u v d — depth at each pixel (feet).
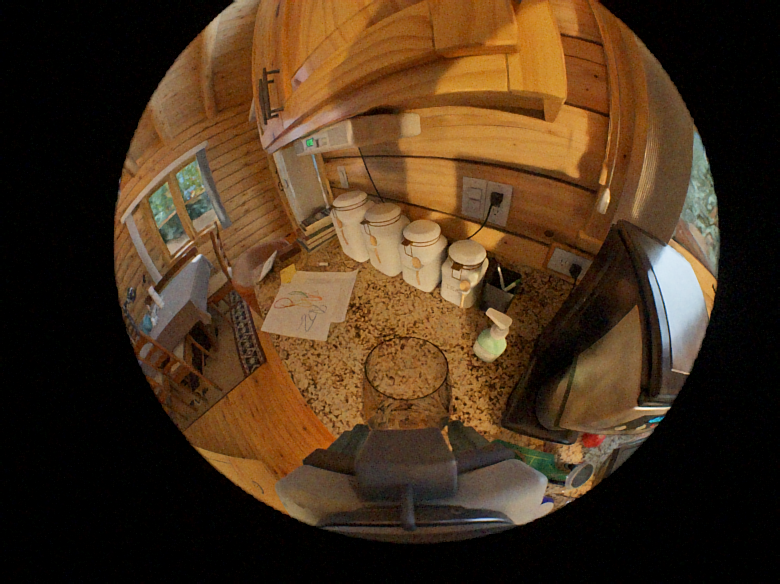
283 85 0.637
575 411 0.228
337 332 1.424
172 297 1.837
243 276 3.159
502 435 0.634
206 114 2.691
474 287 1.369
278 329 1.391
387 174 2.048
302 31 0.324
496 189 1.325
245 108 4.451
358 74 0.376
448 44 0.217
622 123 0.409
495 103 0.843
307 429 2.058
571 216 1.036
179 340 1.357
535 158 1.036
